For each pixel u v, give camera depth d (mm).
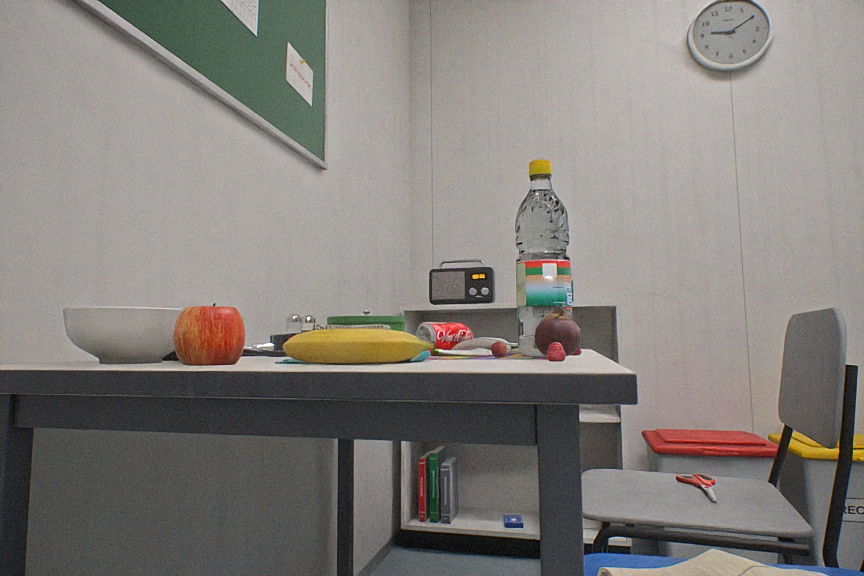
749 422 2088
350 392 478
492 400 449
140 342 662
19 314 719
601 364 560
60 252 779
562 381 437
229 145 1177
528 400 442
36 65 753
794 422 1136
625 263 2249
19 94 729
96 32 852
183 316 614
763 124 2174
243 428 554
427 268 2448
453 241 2432
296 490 1407
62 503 770
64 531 771
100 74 857
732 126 2201
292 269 1425
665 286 2205
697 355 2153
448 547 2081
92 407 600
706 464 1788
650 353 2195
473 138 2454
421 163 2502
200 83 1070
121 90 896
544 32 2421
